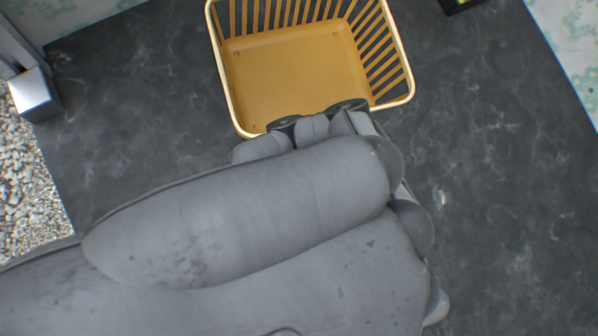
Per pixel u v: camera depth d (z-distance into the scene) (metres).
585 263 0.476
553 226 0.477
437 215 0.459
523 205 0.476
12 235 1.155
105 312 0.069
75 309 0.068
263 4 0.474
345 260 0.088
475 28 0.508
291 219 0.081
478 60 0.501
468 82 0.493
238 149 0.129
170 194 0.081
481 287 0.452
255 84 0.453
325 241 0.088
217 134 0.442
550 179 0.487
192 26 0.458
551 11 0.495
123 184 0.420
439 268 0.450
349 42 0.473
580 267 0.474
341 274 0.087
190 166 0.432
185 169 0.431
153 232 0.075
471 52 0.501
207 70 0.452
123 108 0.433
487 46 0.506
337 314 0.086
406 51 0.489
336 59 0.471
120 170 0.422
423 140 0.472
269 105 0.451
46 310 0.067
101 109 0.430
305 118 0.134
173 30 0.455
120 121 0.430
